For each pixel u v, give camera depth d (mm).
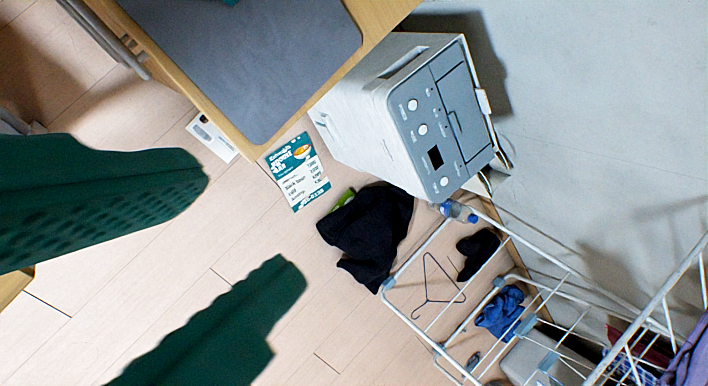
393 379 1949
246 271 1409
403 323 1861
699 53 745
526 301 2274
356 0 518
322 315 1626
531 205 1576
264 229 1392
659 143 950
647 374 1480
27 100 990
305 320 1594
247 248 1384
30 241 68
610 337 1756
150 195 88
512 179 1535
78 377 1253
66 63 1003
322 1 494
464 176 1033
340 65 530
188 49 443
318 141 1385
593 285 1447
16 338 1139
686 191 996
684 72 789
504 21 1012
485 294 2080
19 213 60
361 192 1493
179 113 1157
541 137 1236
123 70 1063
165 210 103
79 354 1233
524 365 2256
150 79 1097
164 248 1254
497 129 1368
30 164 65
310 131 1360
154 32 424
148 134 1136
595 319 1927
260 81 489
